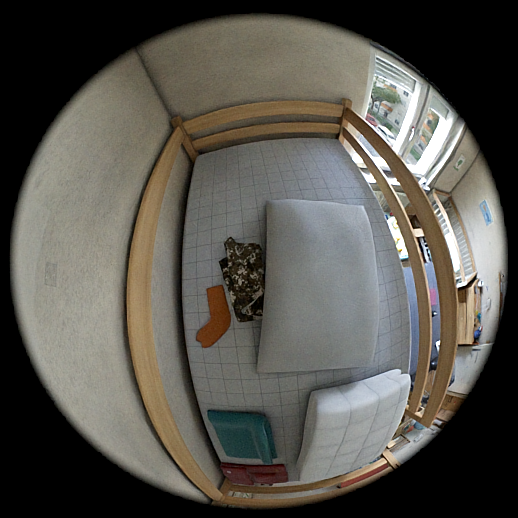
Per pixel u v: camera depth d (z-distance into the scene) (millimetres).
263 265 550
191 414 425
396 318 428
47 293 93
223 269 560
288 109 584
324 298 374
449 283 237
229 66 325
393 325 423
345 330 345
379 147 449
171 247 637
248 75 395
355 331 345
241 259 552
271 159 695
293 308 389
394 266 483
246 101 559
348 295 373
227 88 461
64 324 123
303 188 622
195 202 669
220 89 460
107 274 290
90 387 116
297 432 346
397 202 473
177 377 463
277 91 501
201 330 505
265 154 712
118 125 238
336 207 470
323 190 609
